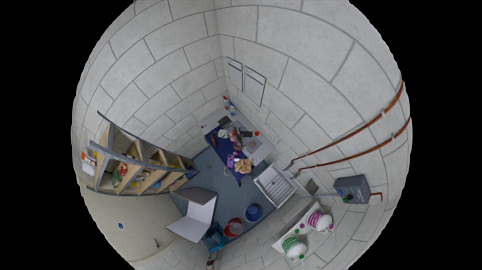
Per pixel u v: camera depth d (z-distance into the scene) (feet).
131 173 1.845
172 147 4.009
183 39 1.458
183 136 4.067
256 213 4.837
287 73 1.400
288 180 4.312
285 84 1.591
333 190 1.863
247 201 5.283
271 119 2.709
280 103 2.024
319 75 0.989
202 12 1.104
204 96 3.325
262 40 1.263
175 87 2.312
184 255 1.977
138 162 1.812
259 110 2.939
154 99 2.064
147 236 1.535
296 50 0.993
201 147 5.944
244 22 1.157
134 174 1.851
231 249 3.104
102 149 0.713
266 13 0.785
